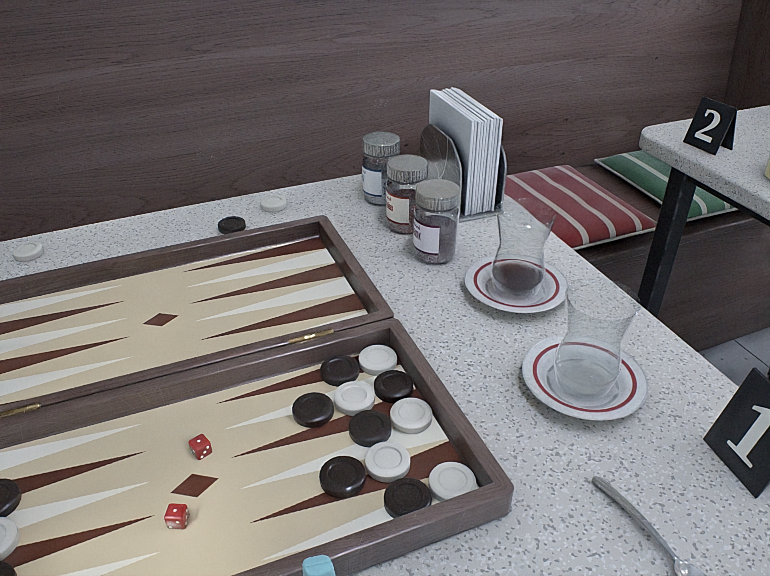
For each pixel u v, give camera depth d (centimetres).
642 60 159.3
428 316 62.1
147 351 56.6
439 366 56.2
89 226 76.8
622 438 49.3
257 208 80.2
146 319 60.4
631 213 136.4
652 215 144.8
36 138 115.2
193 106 123.5
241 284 65.1
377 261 70.1
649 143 99.7
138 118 120.6
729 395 53.0
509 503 42.8
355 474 44.8
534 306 60.9
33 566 39.5
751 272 159.3
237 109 127.1
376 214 78.7
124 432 48.8
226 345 57.3
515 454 48.1
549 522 43.2
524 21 142.1
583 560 40.9
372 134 78.4
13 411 47.5
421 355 53.2
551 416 51.3
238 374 52.6
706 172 90.8
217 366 52.1
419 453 47.2
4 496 42.9
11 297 62.7
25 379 53.6
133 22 112.7
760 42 166.4
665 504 44.3
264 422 49.7
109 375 54.1
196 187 131.1
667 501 44.5
